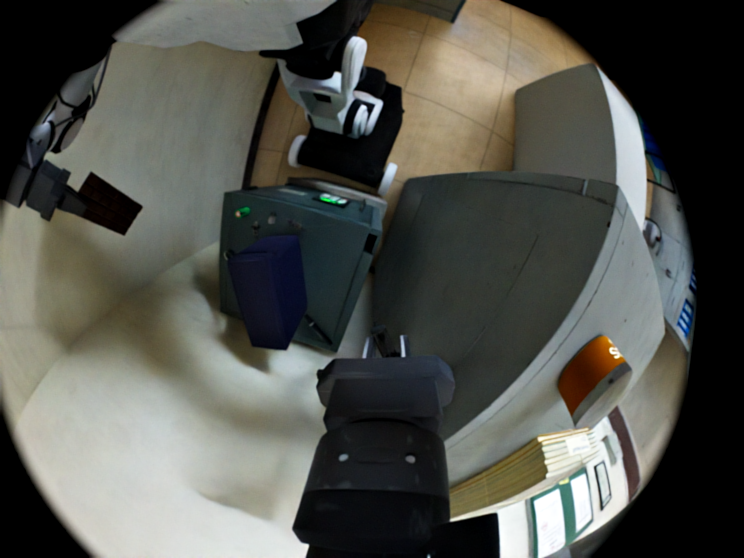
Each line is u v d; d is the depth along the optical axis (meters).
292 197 0.569
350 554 0.052
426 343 0.355
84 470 0.132
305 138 0.994
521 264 0.173
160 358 0.499
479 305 0.236
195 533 0.193
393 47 0.665
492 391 0.168
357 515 0.064
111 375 0.373
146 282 0.719
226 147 0.880
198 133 0.641
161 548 0.117
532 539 0.184
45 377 0.188
